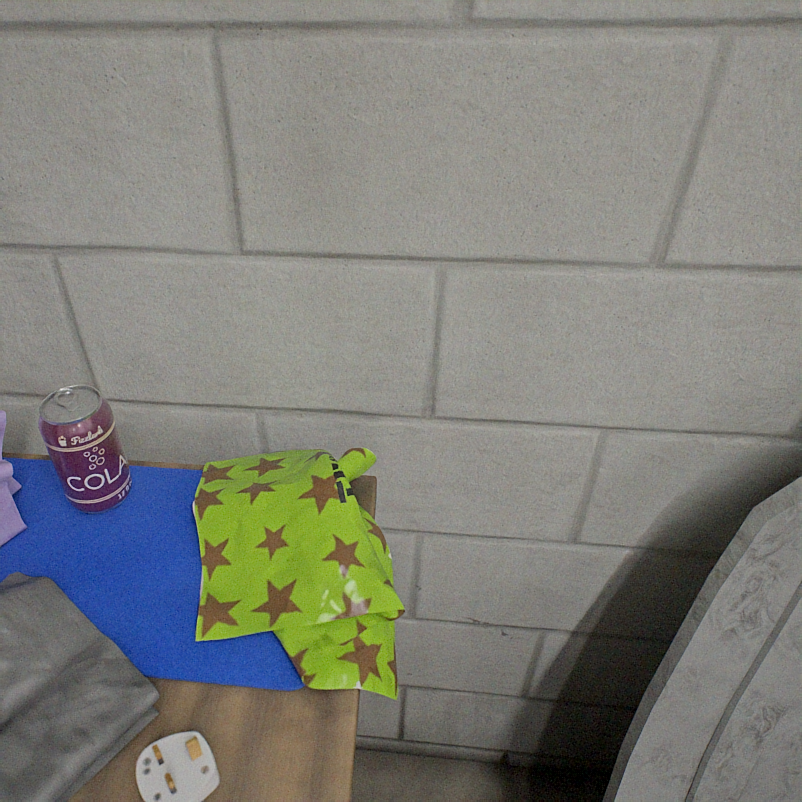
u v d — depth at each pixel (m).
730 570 0.681
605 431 0.767
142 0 0.541
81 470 0.618
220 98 0.585
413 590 0.994
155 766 0.459
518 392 0.743
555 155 0.580
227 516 0.622
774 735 0.790
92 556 0.625
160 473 0.709
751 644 0.726
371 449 0.822
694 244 0.615
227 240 0.667
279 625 0.545
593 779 1.285
